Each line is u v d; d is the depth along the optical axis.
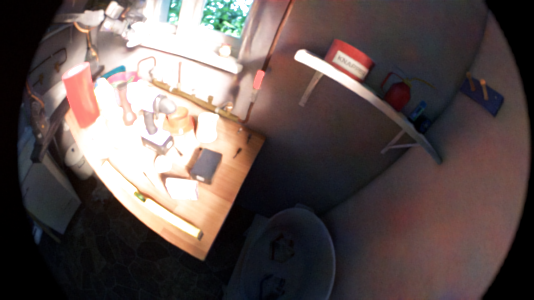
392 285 0.267
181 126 0.525
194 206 0.380
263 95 0.581
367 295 0.322
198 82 0.610
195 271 0.773
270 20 0.391
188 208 0.368
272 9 0.363
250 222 1.224
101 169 0.286
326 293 0.452
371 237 0.511
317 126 0.604
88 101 0.283
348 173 0.715
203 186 0.434
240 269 0.623
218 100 0.648
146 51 0.541
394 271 0.302
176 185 0.333
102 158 0.307
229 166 0.523
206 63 0.542
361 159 0.641
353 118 0.535
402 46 0.309
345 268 0.529
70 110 0.280
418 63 0.316
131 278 0.477
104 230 0.575
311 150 0.689
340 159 0.675
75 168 0.534
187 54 0.480
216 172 0.468
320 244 0.691
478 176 0.152
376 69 0.396
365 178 0.705
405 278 0.243
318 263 0.641
